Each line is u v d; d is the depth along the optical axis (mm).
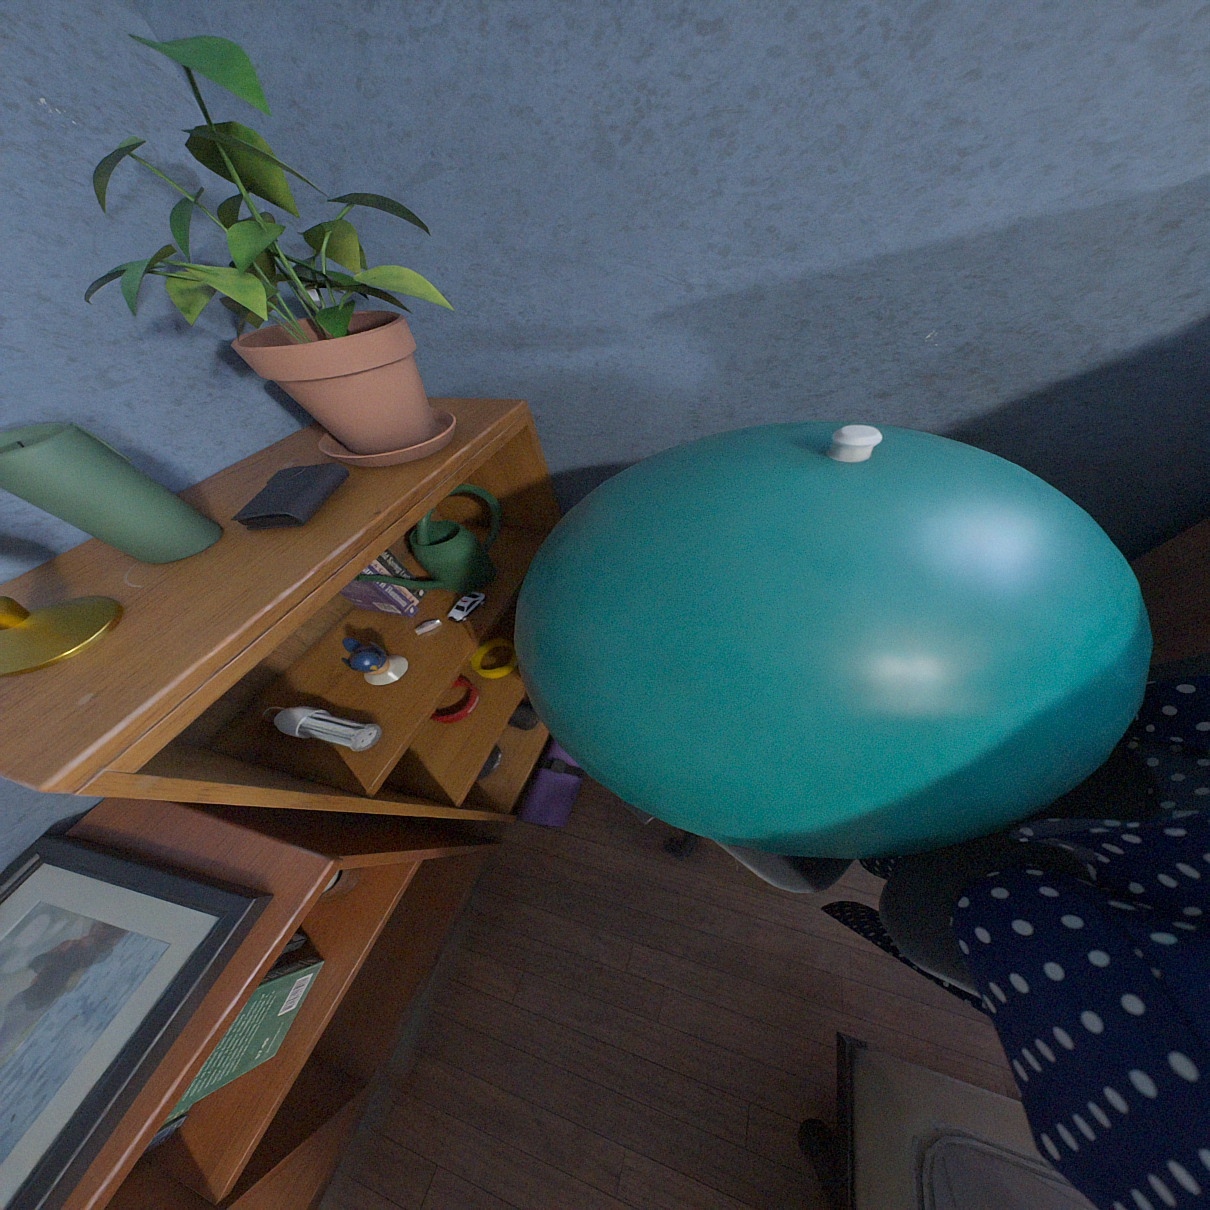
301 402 404
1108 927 192
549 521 791
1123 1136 164
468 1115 663
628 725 263
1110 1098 166
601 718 275
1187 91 281
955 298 404
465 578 675
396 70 360
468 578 679
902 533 214
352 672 610
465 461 487
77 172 356
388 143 404
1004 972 210
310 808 396
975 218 355
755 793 239
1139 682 235
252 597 321
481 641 645
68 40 337
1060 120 302
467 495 781
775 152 349
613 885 863
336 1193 621
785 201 374
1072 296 383
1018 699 204
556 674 302
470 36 334
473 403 580
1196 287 359
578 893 858
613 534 283
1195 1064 145
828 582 211
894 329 438
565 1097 668
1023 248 364
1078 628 209
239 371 498
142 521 330
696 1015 721
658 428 616
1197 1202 143
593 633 270
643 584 251
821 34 295
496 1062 701
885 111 317
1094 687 213
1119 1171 168
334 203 460
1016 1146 413
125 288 273
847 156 342
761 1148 618
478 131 381
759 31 300
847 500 227
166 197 408
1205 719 270
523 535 816
